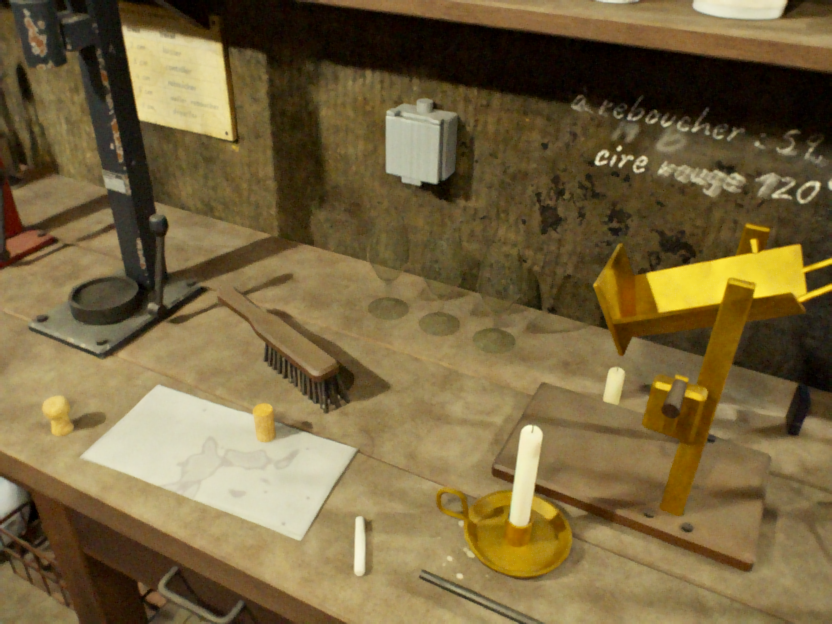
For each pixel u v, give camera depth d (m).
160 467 0.870
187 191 1.442
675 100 0.945
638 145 0.994
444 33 1.041
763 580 0.761
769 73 0.882
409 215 1.222
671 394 0.648
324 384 0.945
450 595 0.738
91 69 0.981
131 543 0.923
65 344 1.067
